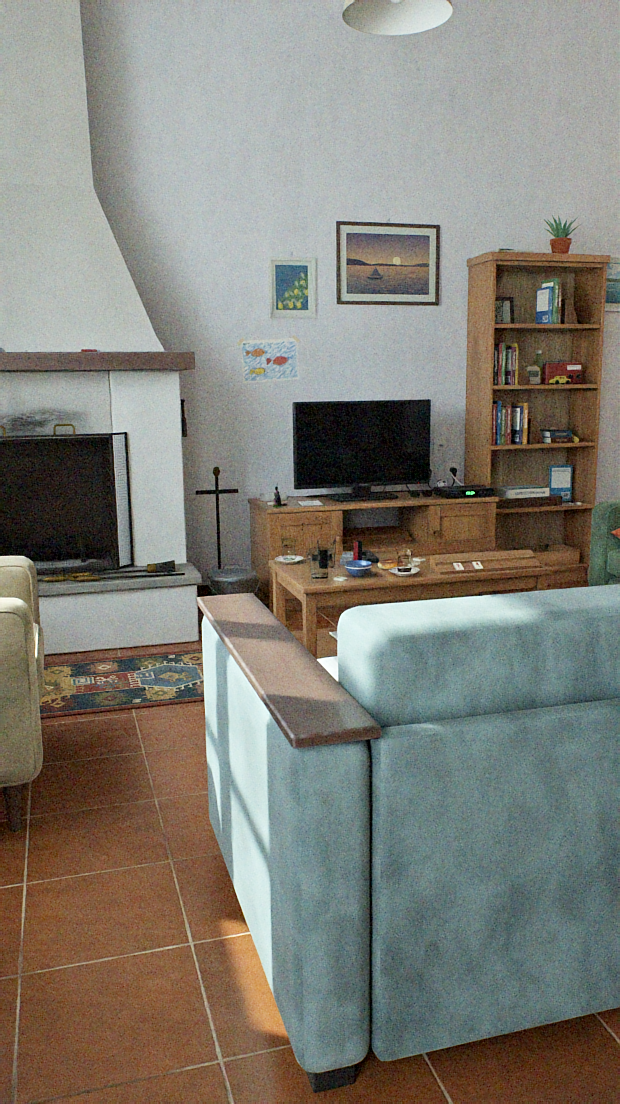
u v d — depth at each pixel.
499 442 4.673
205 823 2.278
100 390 3.839
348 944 1.340
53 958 1.749
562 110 4.713
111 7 4.028
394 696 1.358
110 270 3.869
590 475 4.864
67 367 3.661
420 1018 1.402
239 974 1.695
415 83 4.471
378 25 2.877
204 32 4.155
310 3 4.263
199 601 2.036
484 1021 1.439
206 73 4.190
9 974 1.704
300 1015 1.356
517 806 1.380
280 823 1.373
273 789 1.407
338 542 4.334
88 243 3.841
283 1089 1.418
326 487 4.472
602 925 1.471
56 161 3.782
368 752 1.317
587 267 4.634
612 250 4.942
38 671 2.306
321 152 4.404
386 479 4.554
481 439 4.695
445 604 1.494
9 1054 1.500
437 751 1.322
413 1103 1.388
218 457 4.538
